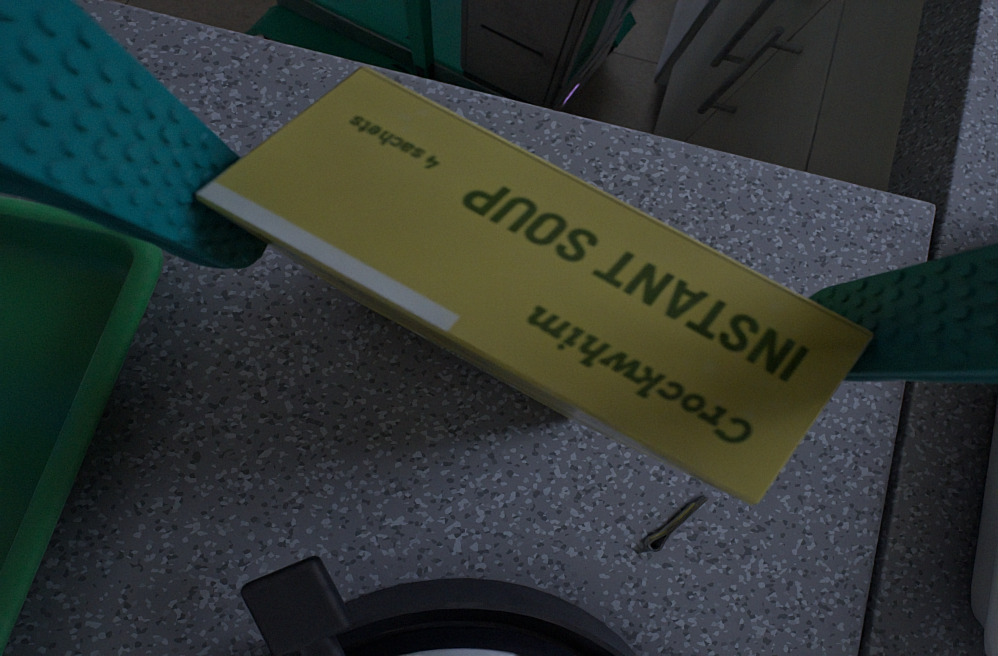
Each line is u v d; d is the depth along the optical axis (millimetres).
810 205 238
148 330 200
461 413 207
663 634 202
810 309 87
